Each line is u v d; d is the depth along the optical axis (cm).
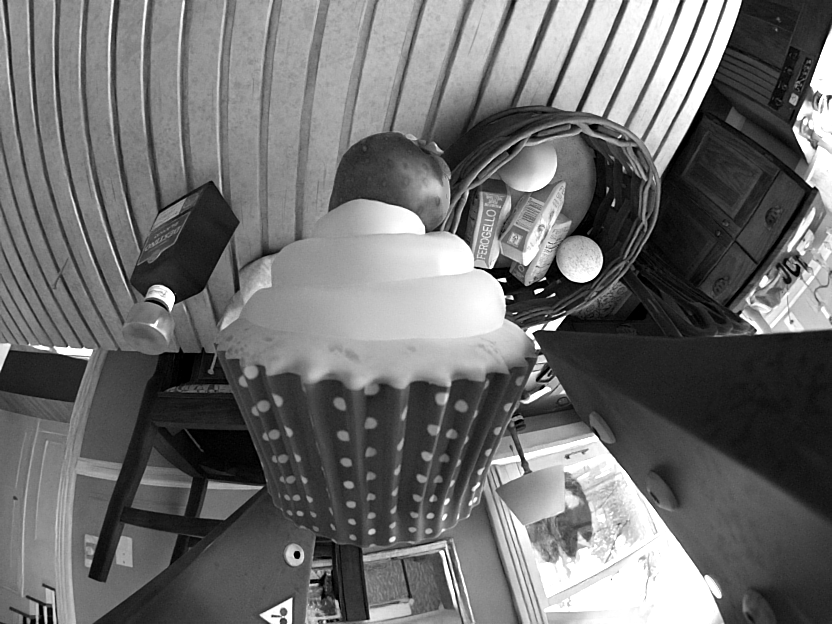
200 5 16.3
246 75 22.9
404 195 6.2
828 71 35.0
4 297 26.1
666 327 37.5
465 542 98.4
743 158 94.1
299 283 5.5
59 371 148.4
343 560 43.8
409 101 28.6
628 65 27.9
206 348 47.6
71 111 17.1
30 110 13.5
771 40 50.8
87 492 67.9
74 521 58.5
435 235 6.4
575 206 41.2
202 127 25.0
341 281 5.3
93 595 45.3
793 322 97.2
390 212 6.1
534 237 33.4
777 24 43.3
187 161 27.9
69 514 58.0
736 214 103.2
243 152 28.3
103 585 50.1
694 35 23.3
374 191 6.2
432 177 6.5
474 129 28.6
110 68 16.6
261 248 37.4
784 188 77.0
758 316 104.2
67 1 8.0
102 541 33.9
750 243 97.7
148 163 25.4
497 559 95.9
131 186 26.3
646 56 26.4
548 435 134.4
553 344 5.6
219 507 85.3
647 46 25.4
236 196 31.5
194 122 24.4
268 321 5.0
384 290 5.1
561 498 92.9
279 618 5.3
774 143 93.6
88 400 87.0
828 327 77.2
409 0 21.1
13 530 96.0
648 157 26.9
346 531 5.3
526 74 28.5
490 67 27.6
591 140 32.0
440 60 25.9
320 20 21.7
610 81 29.1
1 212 18.4
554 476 94.5
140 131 22.7
